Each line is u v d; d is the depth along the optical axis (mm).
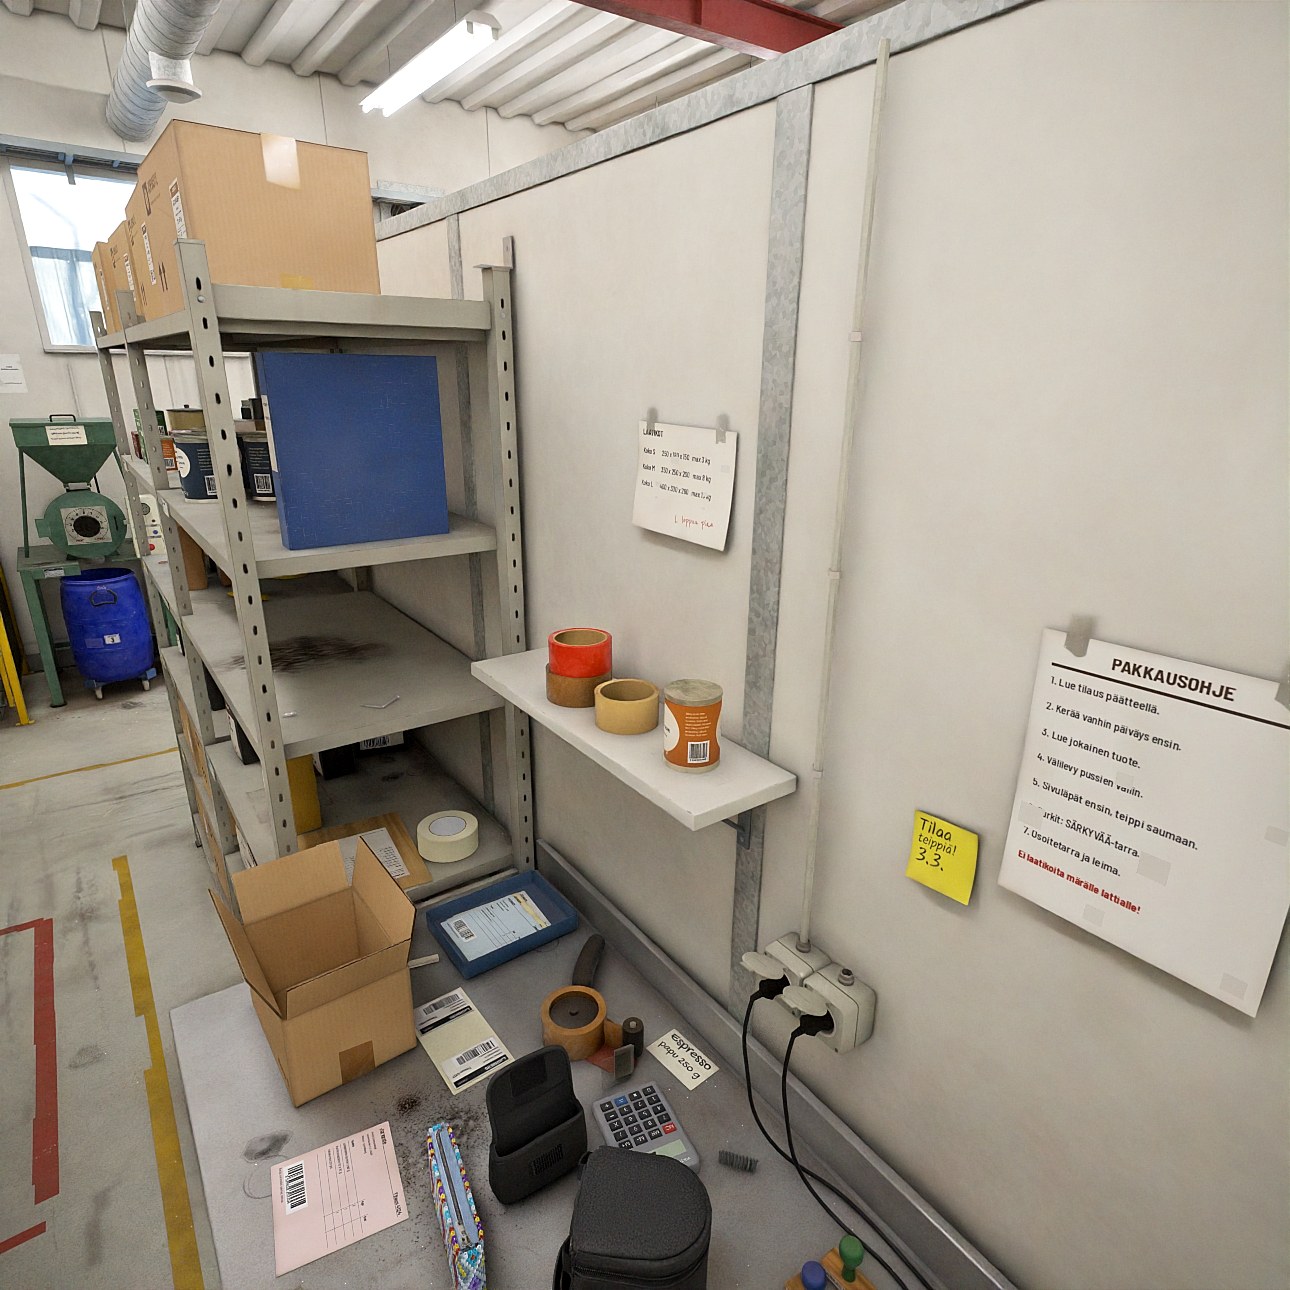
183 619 2090
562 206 1225
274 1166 1068
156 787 3746
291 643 1914
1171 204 593
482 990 1364
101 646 4598
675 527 1116
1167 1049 707
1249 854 621
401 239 1745
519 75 5079
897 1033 966
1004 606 752
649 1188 852
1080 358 660
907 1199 962
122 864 3170
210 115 4935
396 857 1725
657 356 1103
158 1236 1833
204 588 2469
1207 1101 689
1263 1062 648
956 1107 913
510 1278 941
